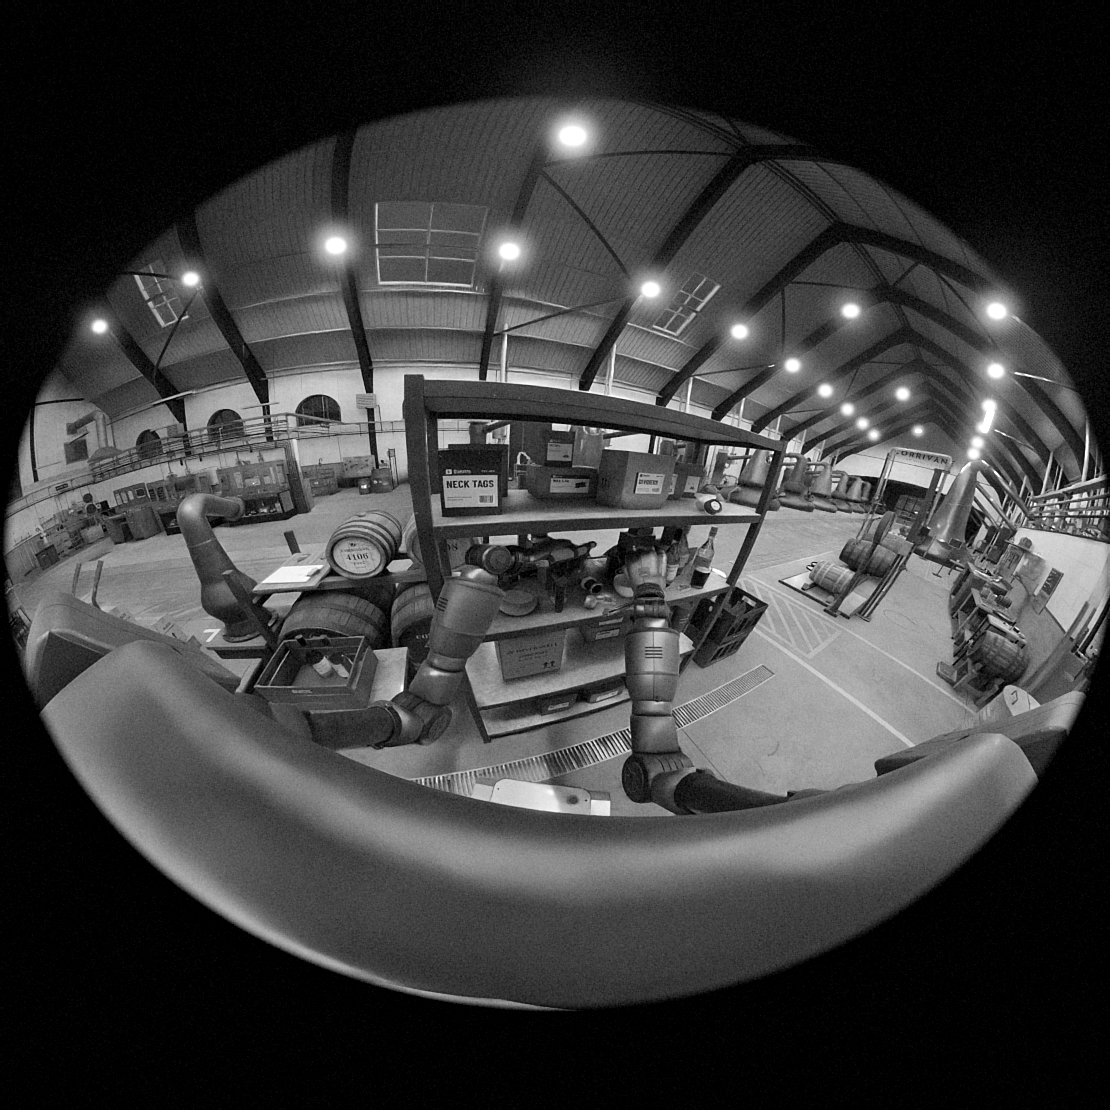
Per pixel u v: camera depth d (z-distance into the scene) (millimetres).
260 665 810
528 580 1054
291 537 1392
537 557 681
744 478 9326
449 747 1075
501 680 1069
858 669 1495
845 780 706
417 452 444
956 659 1258
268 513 4320
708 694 1472
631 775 384
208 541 861
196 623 1411
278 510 4409
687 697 1455
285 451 4207
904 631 1874
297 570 1203
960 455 8564
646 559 826
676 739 436
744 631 1616
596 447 6134
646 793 329
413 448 438
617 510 750
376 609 1399
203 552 839
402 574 1328
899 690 1178
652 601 681
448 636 508
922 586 3007
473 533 568
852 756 830
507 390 440
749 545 982
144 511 2822
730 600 1860
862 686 1319
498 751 1090
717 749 1081
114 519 2184
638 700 511
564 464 863
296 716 213
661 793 301
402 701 457
